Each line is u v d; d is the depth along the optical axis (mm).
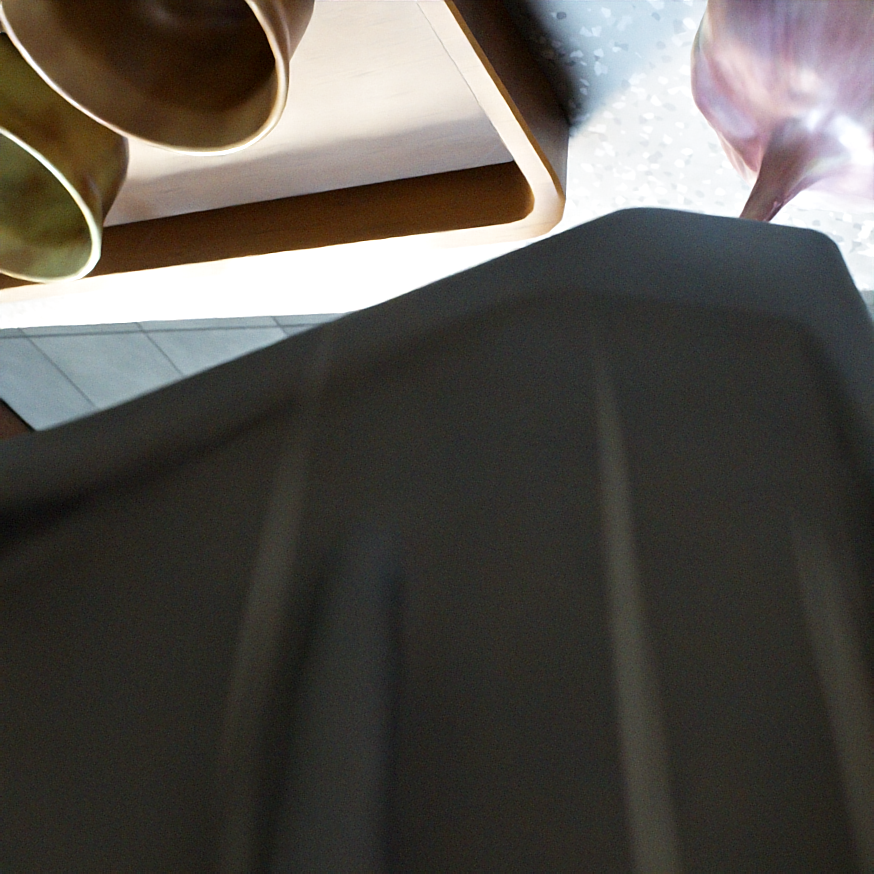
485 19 288
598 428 59
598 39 298
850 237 320
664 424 59
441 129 331
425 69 316
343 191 362
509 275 66
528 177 310
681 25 287
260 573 50
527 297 65
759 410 61
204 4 307
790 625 51
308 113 343
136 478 51
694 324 65
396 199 349
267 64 294
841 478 58
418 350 60
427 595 50
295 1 272
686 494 56
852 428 59
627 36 295
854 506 56
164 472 52
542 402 59
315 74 330
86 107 299
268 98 282
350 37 316
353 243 353
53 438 51
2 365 2654
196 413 53
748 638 51
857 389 61
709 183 322
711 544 54
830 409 61
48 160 321
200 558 50
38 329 2478
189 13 308
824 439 60
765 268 70
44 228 372
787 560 54
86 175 334
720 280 68
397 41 312
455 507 54
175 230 397
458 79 315
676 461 58
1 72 326
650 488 56
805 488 57
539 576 52
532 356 62
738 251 71
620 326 64
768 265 71
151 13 307
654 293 66
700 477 57
